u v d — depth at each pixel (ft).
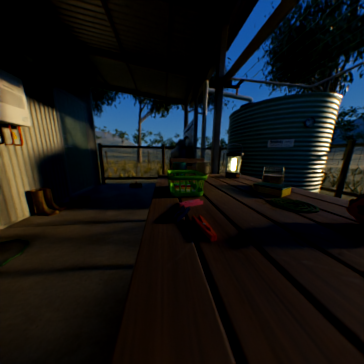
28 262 3.278
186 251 0.587
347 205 1.176
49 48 6.698
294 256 0.564
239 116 8.594
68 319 2.153
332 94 6.312
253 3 3.804
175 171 1.794
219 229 0.767
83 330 2.020
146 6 4.541
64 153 7.784
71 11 5.056
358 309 0.370
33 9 5.146
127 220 5.449
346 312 0.362
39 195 5.657
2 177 4.813
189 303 0.380
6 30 4.974
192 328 0.325
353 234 0.731
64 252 3.627
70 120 8.338
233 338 0.319
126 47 6.404
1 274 2.944
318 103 6.385
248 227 0.792
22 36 5.575
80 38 6.267
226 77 4.426
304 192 1.595
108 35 5.849
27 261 3.308
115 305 2.361
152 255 0.561
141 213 6.121
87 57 7.494
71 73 8.512
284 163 7.108
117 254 3.575
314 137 6.708
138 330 0.320
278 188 1.384
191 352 0.285
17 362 1.703
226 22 4.230
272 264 0.548
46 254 3.547
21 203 5.442
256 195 1.452
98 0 4.553
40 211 5.771
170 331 0.319
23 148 5.555
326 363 0.272
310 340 0.306
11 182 5.098
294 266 0.513
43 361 1.713
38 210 5.757
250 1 3.756
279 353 0.285
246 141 8.210
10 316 2.184
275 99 6.843
